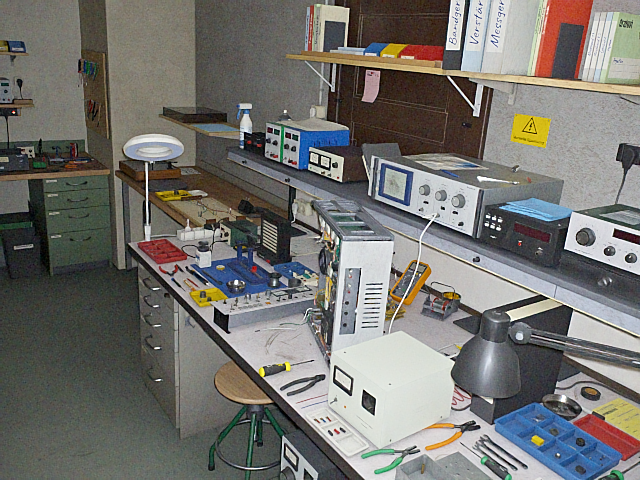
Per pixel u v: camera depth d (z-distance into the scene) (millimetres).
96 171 4248
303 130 2465
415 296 2425
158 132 4396
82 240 4319
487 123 2210
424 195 1854
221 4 3926
